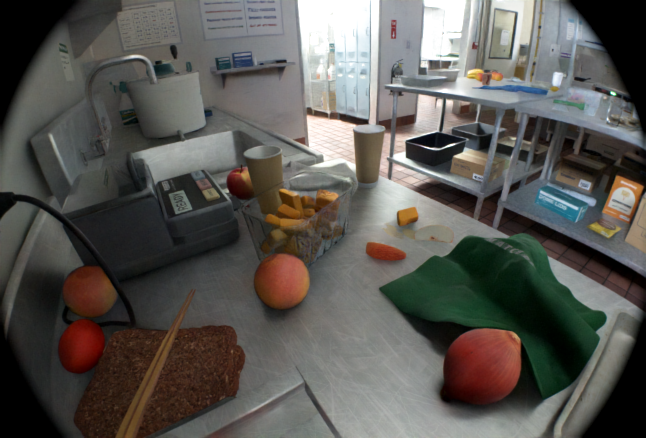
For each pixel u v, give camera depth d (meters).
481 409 0.270
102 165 1.027
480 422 0.259
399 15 3.809
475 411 0.269
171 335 0.326
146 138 1.324
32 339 0.302
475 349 0.256
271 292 0.358
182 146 1.229
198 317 0.394
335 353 0.339
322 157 0.940
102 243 0.408
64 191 0.597
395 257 0.473
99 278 0.375
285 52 3.265
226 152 1.344
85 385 0.303
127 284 0.456
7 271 0.352
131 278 0.468
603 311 0.350
